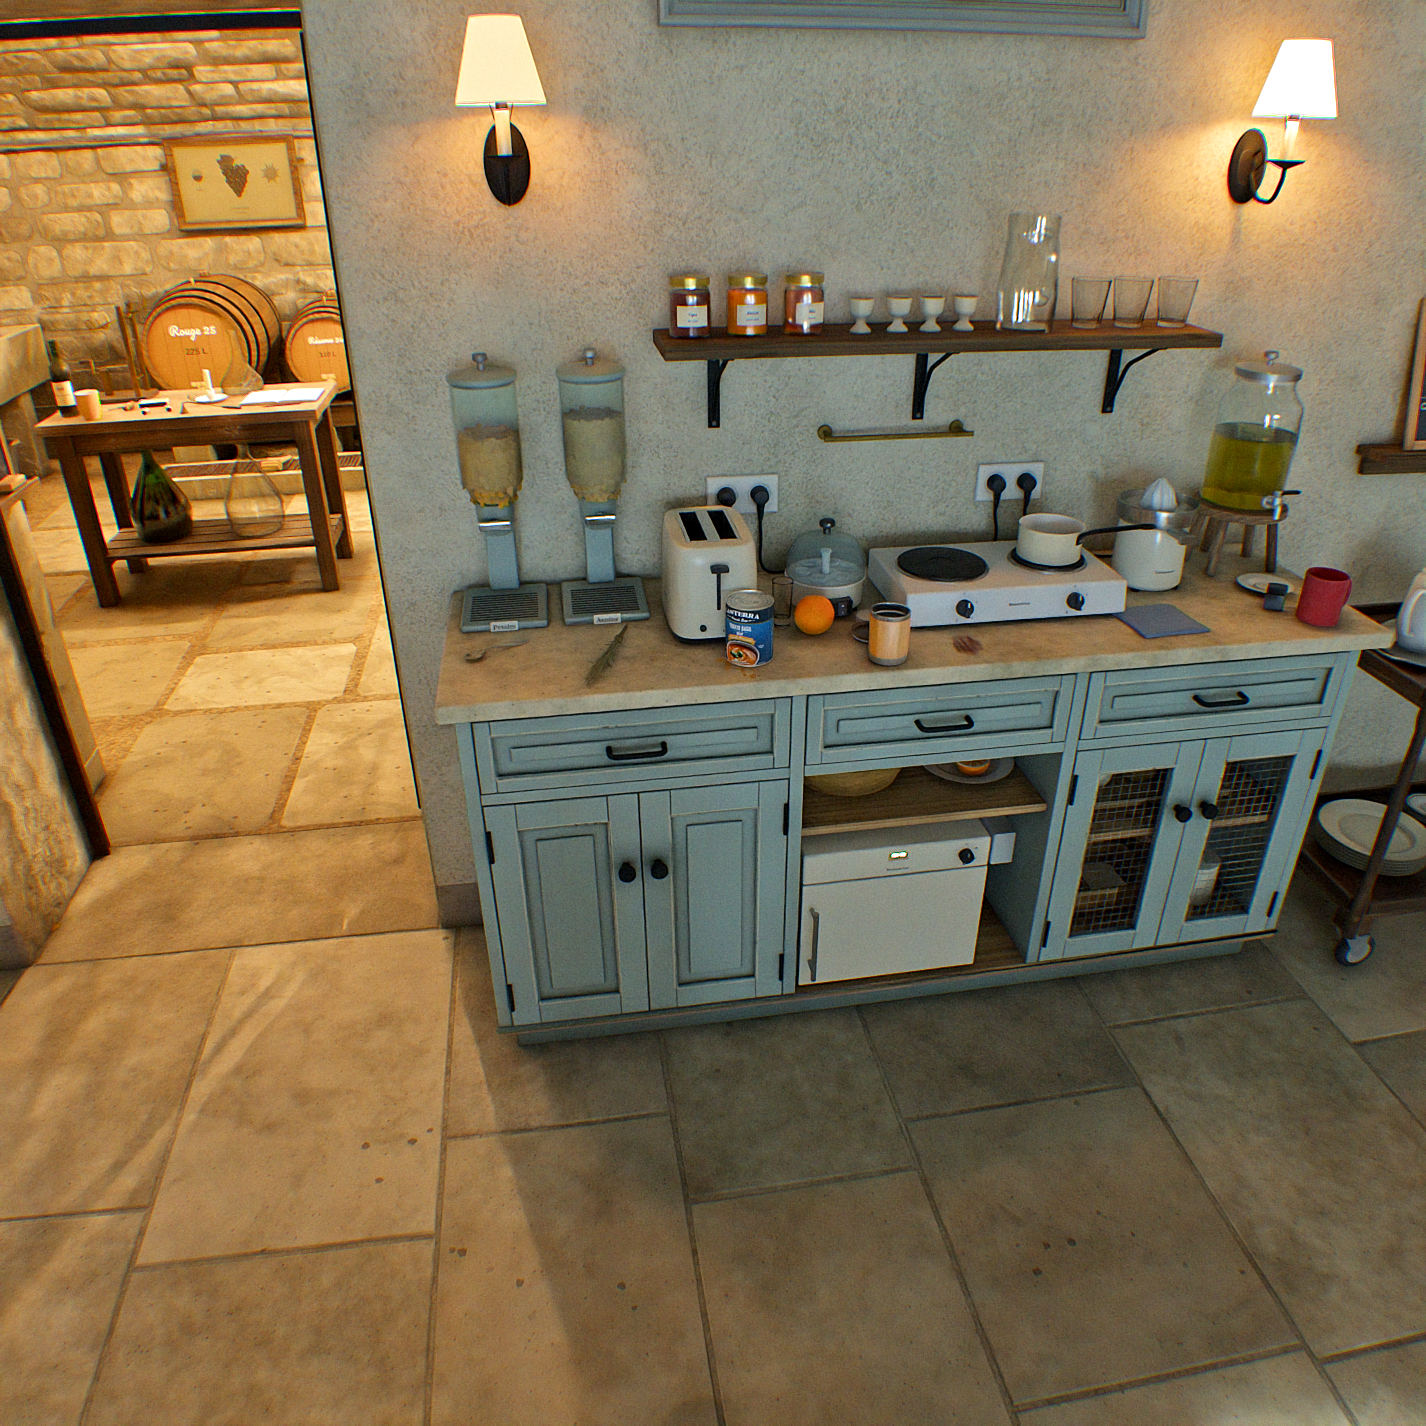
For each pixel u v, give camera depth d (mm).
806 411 2196
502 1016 2201
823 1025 2369
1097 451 2343
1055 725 2076
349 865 2891
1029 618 2088
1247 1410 1611
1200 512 2289
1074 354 2229
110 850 2946
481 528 2005
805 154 1962
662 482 2218
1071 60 1953
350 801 3168
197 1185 1990
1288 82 1879
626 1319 1768
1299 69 1865
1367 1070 2222
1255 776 2458
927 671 1919
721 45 1853
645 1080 2231
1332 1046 2285
